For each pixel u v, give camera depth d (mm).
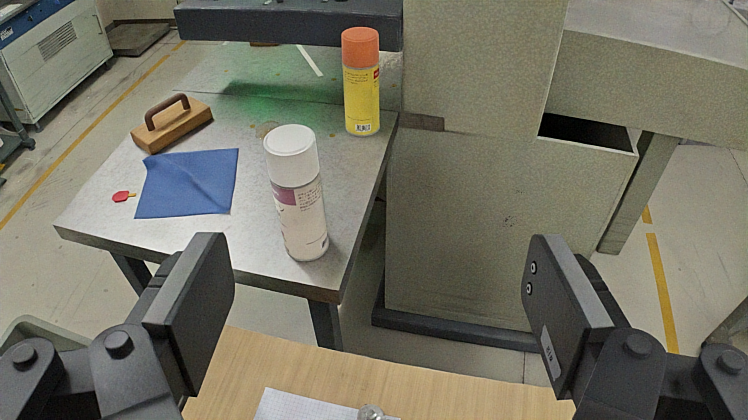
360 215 737
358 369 554
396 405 520
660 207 1963
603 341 83
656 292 1634
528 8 726
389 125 907
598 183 982
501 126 911
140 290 930
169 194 774
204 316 100
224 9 855
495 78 838
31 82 2300
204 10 864
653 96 908
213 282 106
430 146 1026
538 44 768
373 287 1693
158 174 807
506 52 795
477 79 849
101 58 2852
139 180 805
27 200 2043
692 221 1896
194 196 768
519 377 1427
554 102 989
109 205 760
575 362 86
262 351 570
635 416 57
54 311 1590
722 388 64
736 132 900
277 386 537
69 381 72
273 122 921
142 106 2608
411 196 1149
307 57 1118
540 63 793
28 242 1843
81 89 2818
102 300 1636
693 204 1975
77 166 2222
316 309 791
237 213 743
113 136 2400
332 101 971
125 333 76
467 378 542
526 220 1116
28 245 1830
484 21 764
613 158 926
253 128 908
